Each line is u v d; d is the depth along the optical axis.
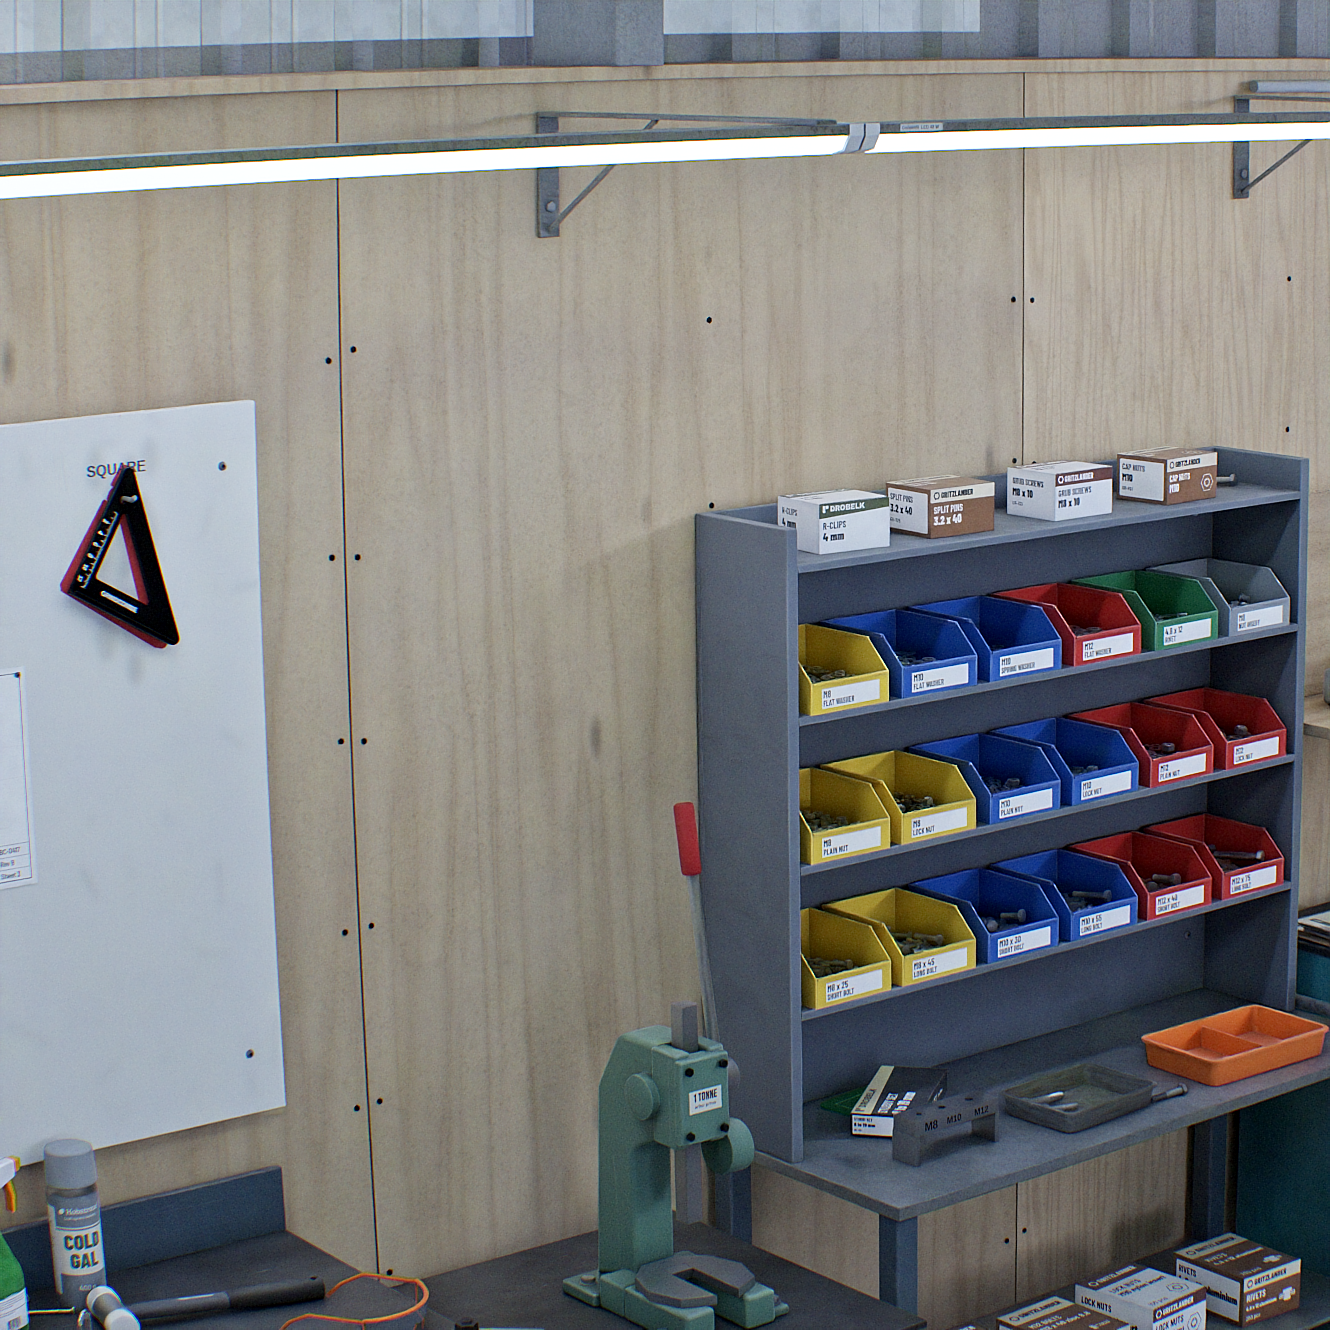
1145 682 5.104
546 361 4.264
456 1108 4.304
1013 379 4.847
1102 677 5.036
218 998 3.984
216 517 3.907
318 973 4.129
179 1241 4.002
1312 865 5.461
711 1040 4.111
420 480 4.151
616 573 4.386
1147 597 5.023
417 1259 4.285
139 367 3.849
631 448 4.378
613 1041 4.477
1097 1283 4.928
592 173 4.277
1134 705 5.060
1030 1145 4.539
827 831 4.431
